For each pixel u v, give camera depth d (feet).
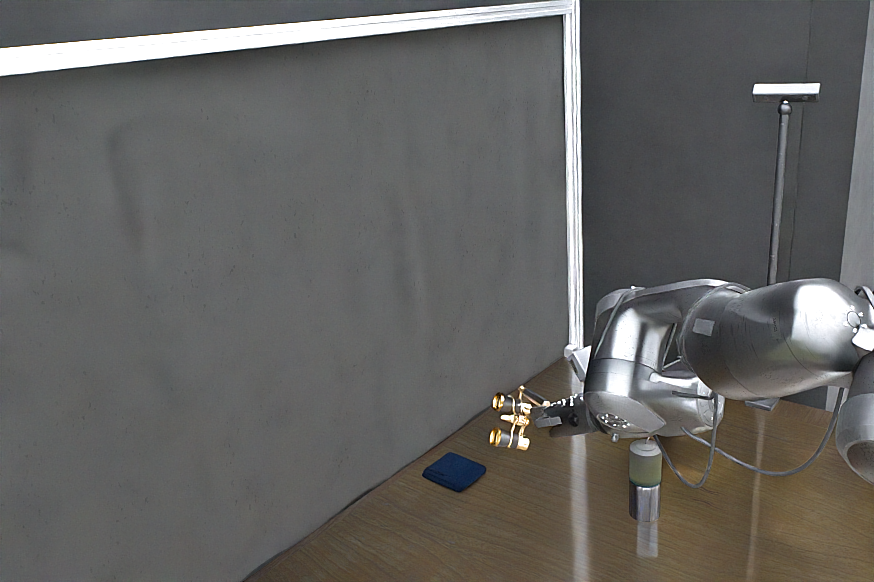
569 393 6.290
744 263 6.596
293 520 4.725
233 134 3.950
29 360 3.339
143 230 3.668
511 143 5.813
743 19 5.996
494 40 5.460
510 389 6.392
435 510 4.962
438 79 5.068
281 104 4.139
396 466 5.420
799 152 6.051
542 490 5.080
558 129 6.309
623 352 3.243
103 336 3.595
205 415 4.100
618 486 5.061
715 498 4.869
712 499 4.862
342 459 4.994
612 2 6.648
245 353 4.254
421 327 5.369
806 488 4.898
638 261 7.266
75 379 3.533
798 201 6.147
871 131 6.067
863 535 4.451
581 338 6.973
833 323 2.240
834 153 5.865
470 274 5.725
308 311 4.537
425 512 4.950
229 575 4.410
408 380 5.355
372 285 4.913
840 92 5.710
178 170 3.746
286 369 4.476
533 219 6.249
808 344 2.253
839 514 4.639
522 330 6.397
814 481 4.959
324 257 4.581
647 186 6.967
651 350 3.261
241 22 4.501
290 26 3.966
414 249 5.170
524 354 6.492
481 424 5.930
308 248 4.459
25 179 3.219
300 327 4.504
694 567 4.306
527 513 4.865
